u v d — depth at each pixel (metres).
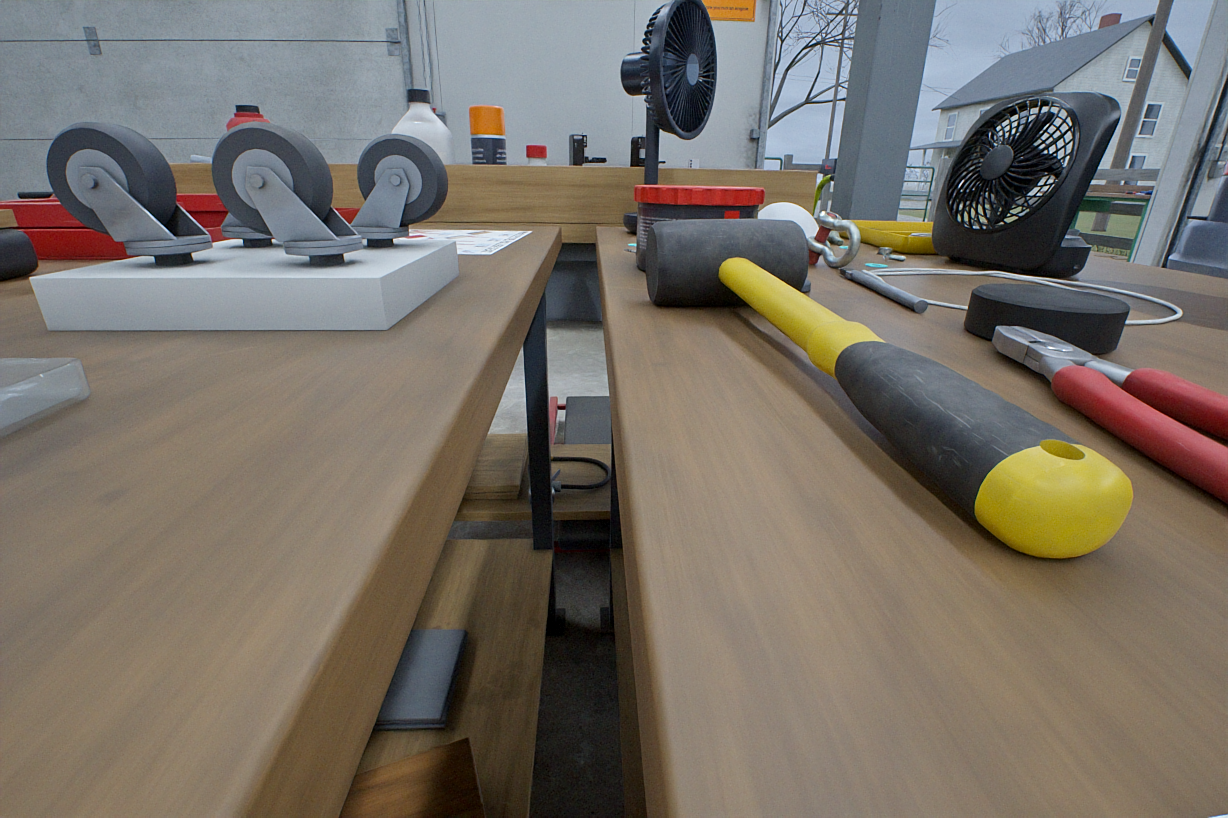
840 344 0.212
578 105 3.570
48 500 0.147
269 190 0.312
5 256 0.437
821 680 0.098
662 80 0.725
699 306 0.384
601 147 3.670
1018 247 0.531
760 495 0.156
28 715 0.088
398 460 0.172
